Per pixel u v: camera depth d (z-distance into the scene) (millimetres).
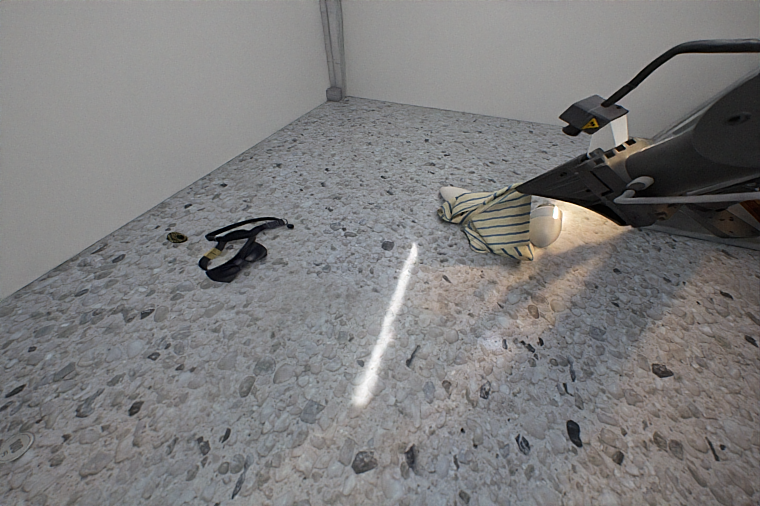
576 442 188
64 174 251
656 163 158
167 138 330
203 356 218
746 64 434
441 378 214
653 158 159
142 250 295
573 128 191
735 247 345
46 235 256
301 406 196
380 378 212
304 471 170
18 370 204
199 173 396
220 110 386
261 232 324
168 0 273
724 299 284
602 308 269
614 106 175
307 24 491
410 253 311
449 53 543
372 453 178
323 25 534
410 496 164
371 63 609
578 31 454
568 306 269
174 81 310
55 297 250
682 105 515
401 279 283
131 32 255
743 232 334
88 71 238
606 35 448
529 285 285
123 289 259
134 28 256
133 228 319
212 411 191
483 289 279
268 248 306
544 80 541
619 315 264
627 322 259
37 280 262
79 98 239
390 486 167
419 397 204
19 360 209
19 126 213
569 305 270
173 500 158
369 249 312
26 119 215
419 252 313
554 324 253
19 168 222
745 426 200
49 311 239
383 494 164
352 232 332
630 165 172
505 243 294
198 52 323
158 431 181
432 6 477
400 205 376
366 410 196
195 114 352
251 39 388
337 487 166
